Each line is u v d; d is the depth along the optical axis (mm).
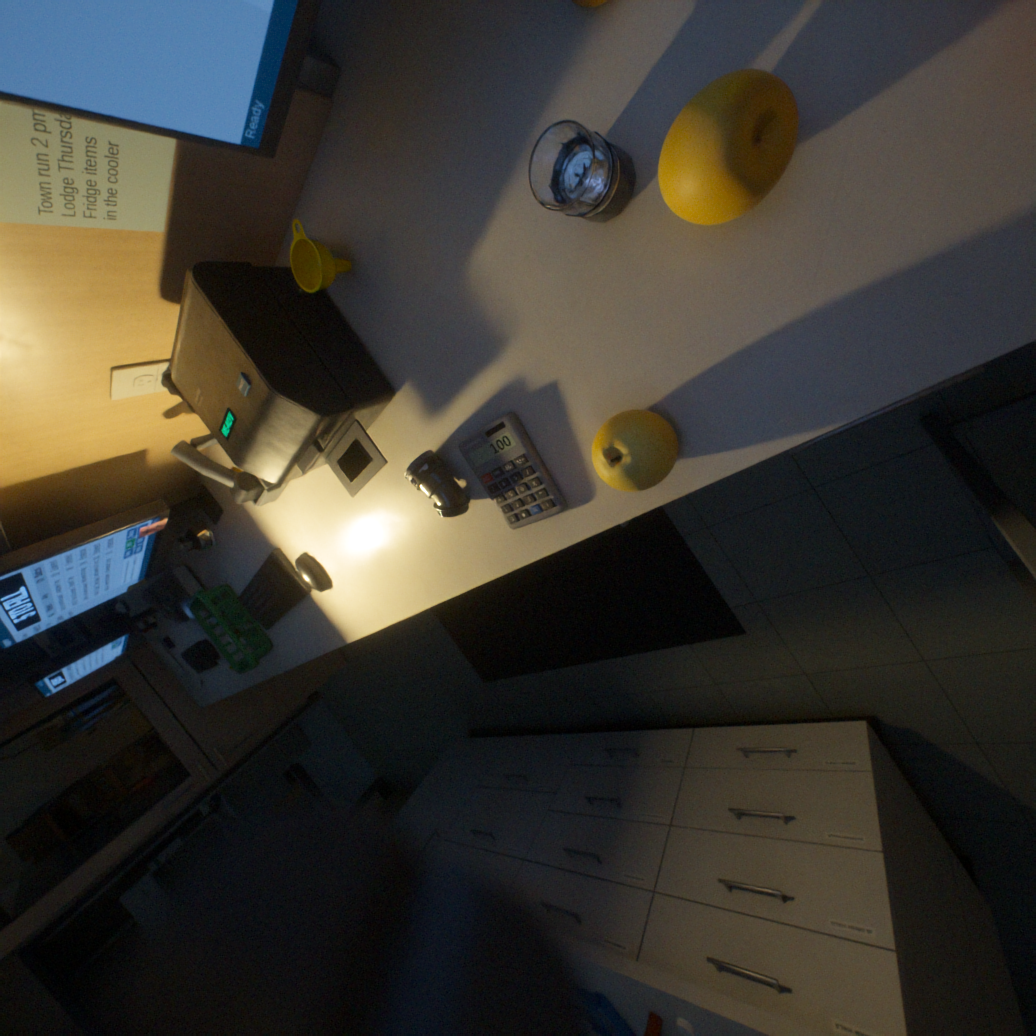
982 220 284
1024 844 1300
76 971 4570
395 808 3889
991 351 307
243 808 4358
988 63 258
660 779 1549
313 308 588
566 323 458
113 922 5062
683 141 286
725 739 1533
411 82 437
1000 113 263
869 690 1349
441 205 475
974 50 259
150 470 972
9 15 215
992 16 251
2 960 2508
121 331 592
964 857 1412
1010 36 251
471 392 561
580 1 329
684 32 320
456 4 388
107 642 1678
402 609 886
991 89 262
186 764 2566
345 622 1054
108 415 726
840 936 921
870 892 952
